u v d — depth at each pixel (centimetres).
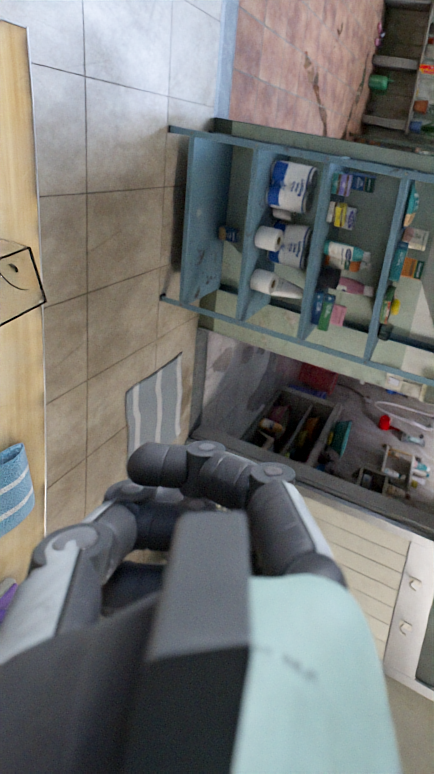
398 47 484.0
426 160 177.5
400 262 163.6
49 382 145.7
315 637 7.9
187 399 243.6
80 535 13.1
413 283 191.6
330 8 312.7
